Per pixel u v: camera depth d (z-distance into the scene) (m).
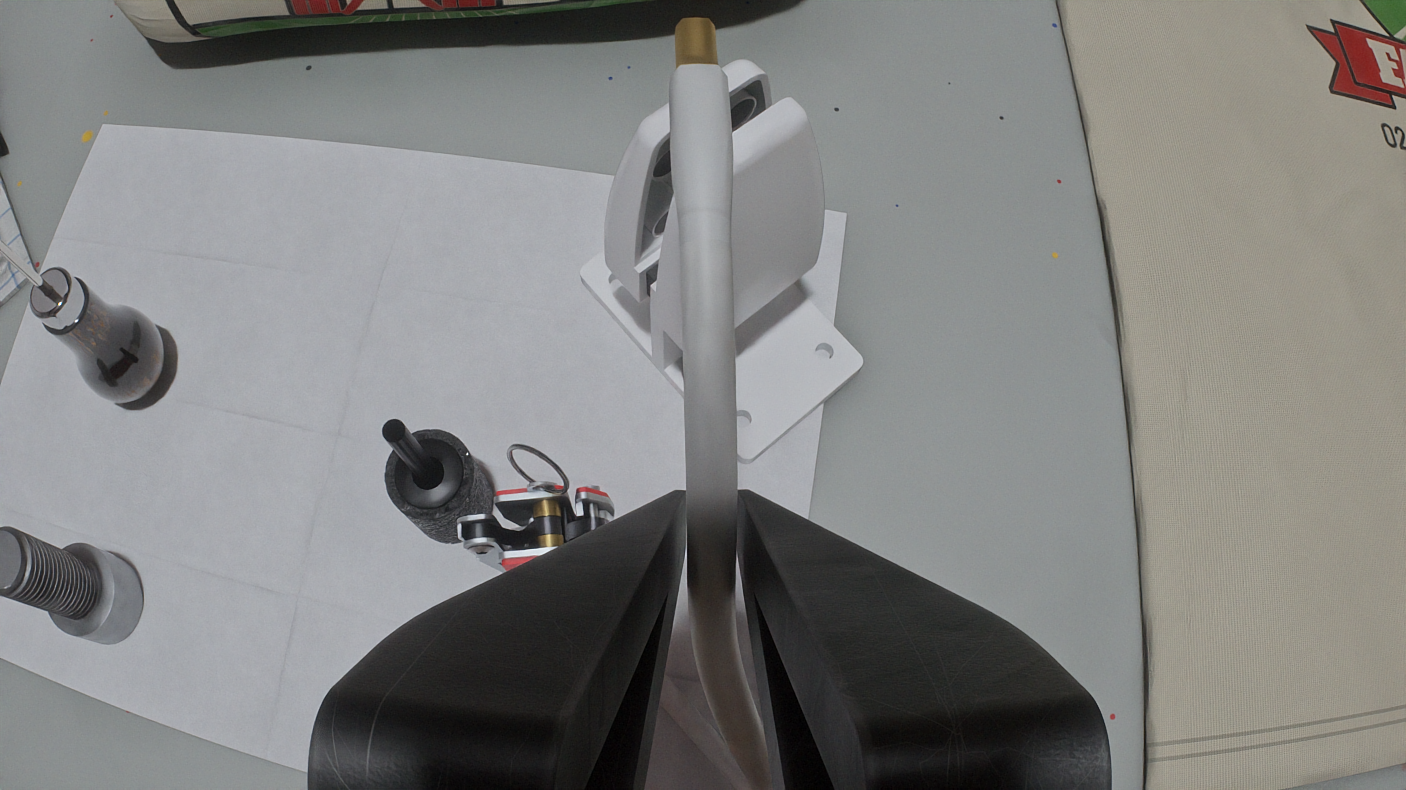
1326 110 0.365
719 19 0.368
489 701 0.074
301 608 0.289
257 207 0.336
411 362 0.317
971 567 0.300
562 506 0.235
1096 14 0.376
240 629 0.286
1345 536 0.301
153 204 0.336
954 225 0.341
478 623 0.089
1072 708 0.071
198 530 0.296
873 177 0.346
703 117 0.132
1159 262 0.336
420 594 0.292
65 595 0.247
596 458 0.308
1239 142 0.356
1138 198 0.345
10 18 0.373
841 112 0.355
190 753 0.272
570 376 0.317
